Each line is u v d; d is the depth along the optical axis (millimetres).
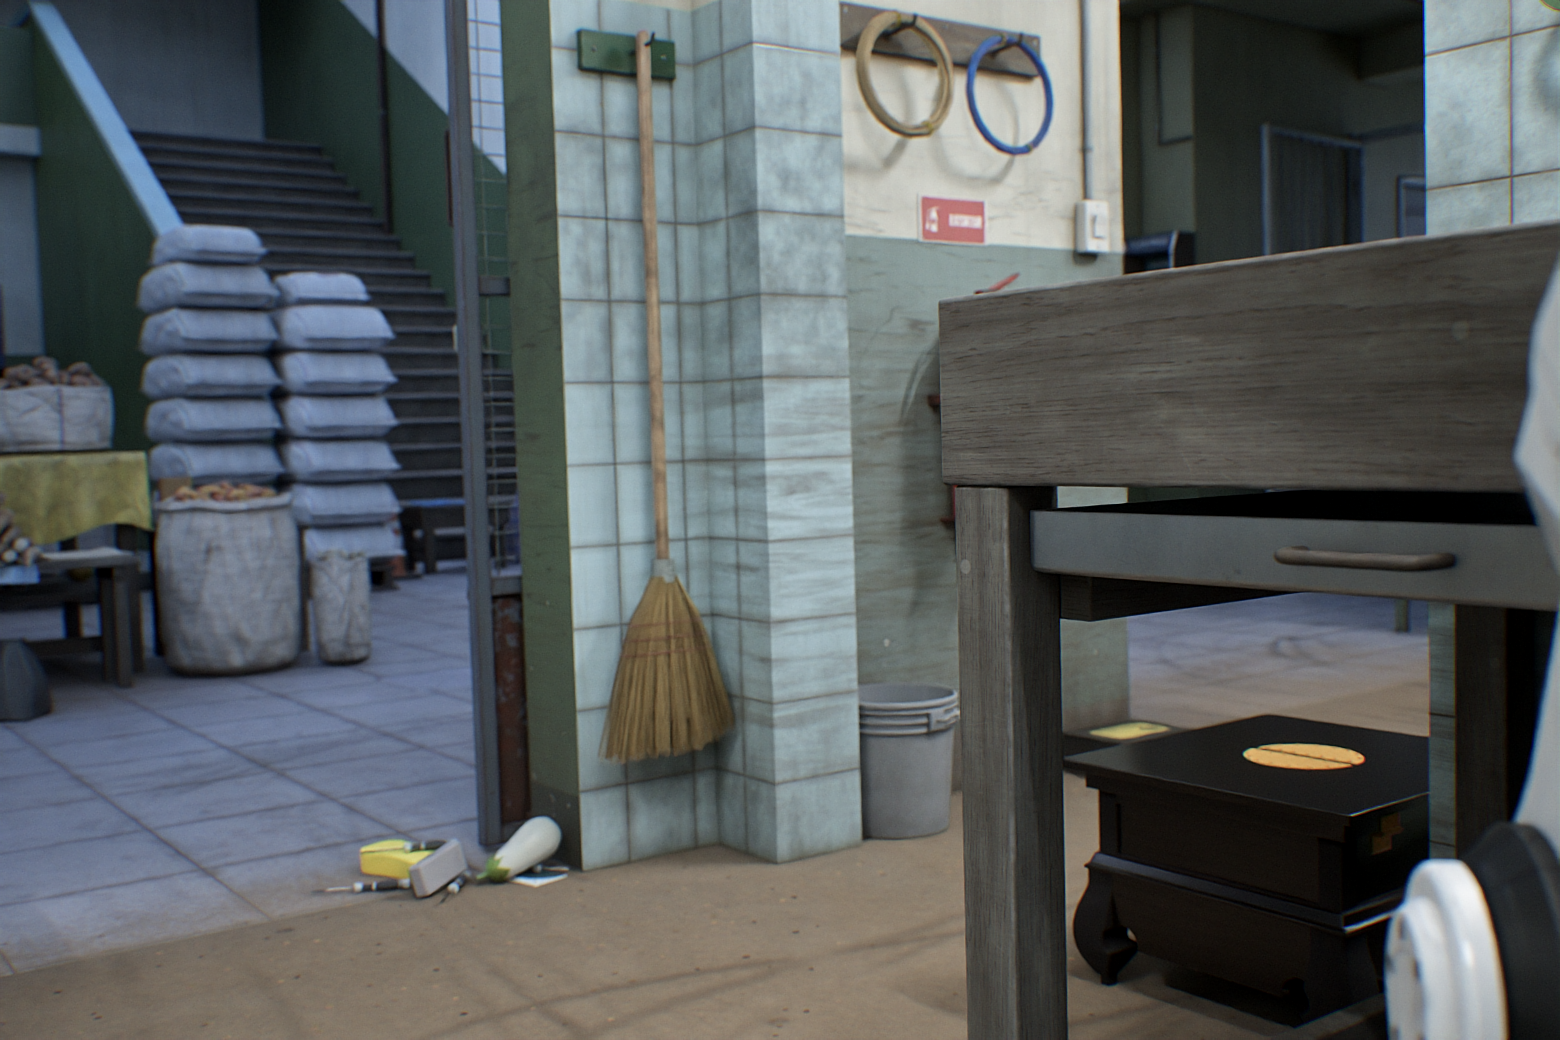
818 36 2867
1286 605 6623
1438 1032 580
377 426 8556
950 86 3209
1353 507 1461
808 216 2866
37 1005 2246
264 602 5466
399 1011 2181
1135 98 8234
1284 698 4418
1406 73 8668
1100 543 1147
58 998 2272
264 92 17718
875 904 2610
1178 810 2080
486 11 13073
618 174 2856
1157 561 1104
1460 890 594
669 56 2887
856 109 3180
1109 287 1099
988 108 3396
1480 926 579
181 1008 2217
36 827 3327
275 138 17507
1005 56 3391
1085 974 2246
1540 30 1640
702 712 2884
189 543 5383
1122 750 2233
